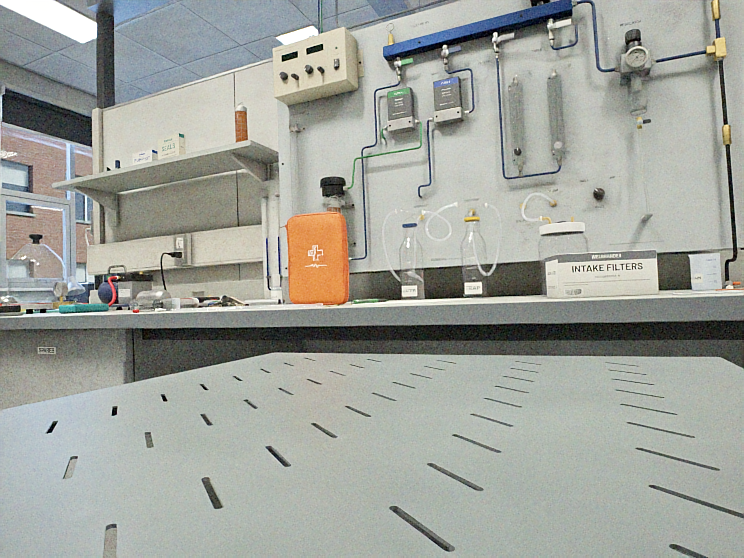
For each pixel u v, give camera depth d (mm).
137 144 2019
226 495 180
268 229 1615
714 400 290
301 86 1349
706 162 1011
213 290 1802
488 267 1380
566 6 1103
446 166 1249
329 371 476
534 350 1313
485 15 1212
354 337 826
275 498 175
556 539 138
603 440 225
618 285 739
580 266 747
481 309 667
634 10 1071
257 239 1689
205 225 1854
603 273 743
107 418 309
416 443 234
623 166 1078
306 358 591
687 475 179
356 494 176
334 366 507
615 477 181
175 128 1929
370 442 239
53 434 274
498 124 1195
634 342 1212
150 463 219
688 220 1024
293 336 878
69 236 4033
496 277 1370
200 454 230
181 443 249
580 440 227
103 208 2099
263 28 3289
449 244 1243
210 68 3824
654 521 145
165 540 146
